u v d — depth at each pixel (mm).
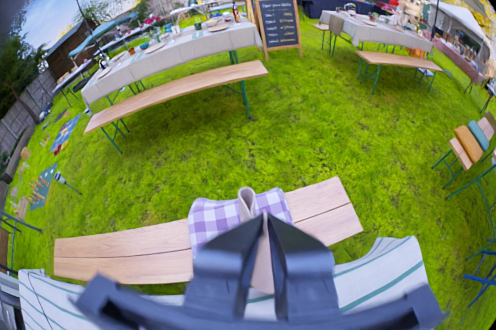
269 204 720
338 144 1384
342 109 1602
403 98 1618
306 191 741
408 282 243
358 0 3412
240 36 1314
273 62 2267
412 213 944
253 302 308
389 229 942
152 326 56
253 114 1719
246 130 1599
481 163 875
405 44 1353
